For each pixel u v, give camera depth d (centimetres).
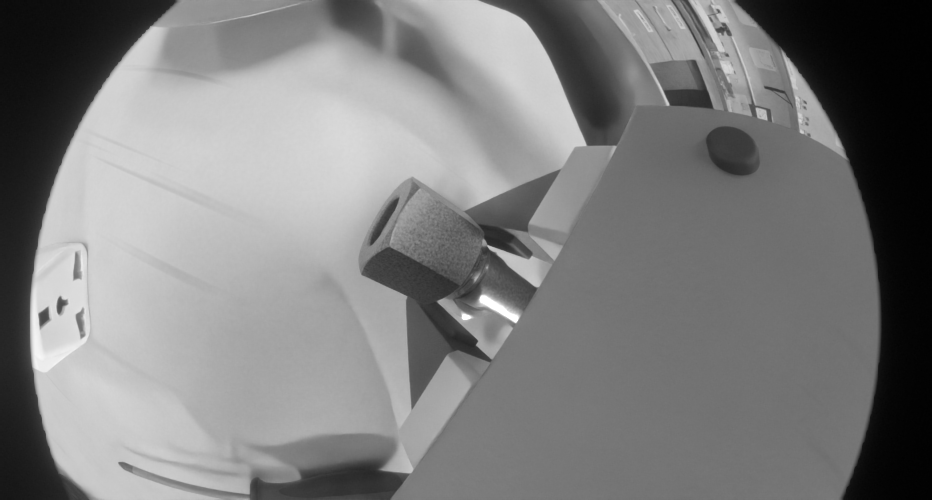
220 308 5.6
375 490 8.2
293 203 5.8
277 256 6.1
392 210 5.0
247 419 6.8
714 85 36.7
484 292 5.5
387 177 6.9
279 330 6.7
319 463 8.7
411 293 5.1
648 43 41.8
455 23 5.3
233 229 5.1
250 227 5.4
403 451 10.6
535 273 10.9
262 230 5.6
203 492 5.0
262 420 7.1
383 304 8.1
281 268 6.2
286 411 7.5
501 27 6.0
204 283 5.1
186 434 5.5
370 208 7.0
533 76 7.6
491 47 6.3
